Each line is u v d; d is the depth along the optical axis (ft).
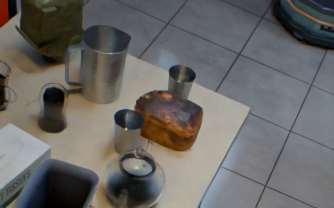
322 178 9.416
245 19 11.616
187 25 11.050
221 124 5.848
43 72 5.703
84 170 4.487
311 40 11.414
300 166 9.466
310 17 11.104
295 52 11.338
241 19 11.584
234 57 10.796
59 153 5.141
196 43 10.782
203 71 10.344
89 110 5.540
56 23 5.342
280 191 9.029
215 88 10.143
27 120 5.285
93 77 5.412
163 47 10.487
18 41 5.885
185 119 5.338
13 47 5.816
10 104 5.353
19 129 4.877
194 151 5.536
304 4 11.079
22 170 4.631
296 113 10.244
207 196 8.626
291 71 10.942
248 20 11.620
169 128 5.316
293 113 10.225
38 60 5.788
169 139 5.404
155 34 10.659
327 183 9.374
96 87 5.482
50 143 5.185
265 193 8.931
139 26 10.690
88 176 4.492
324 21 11.114
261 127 9.813
